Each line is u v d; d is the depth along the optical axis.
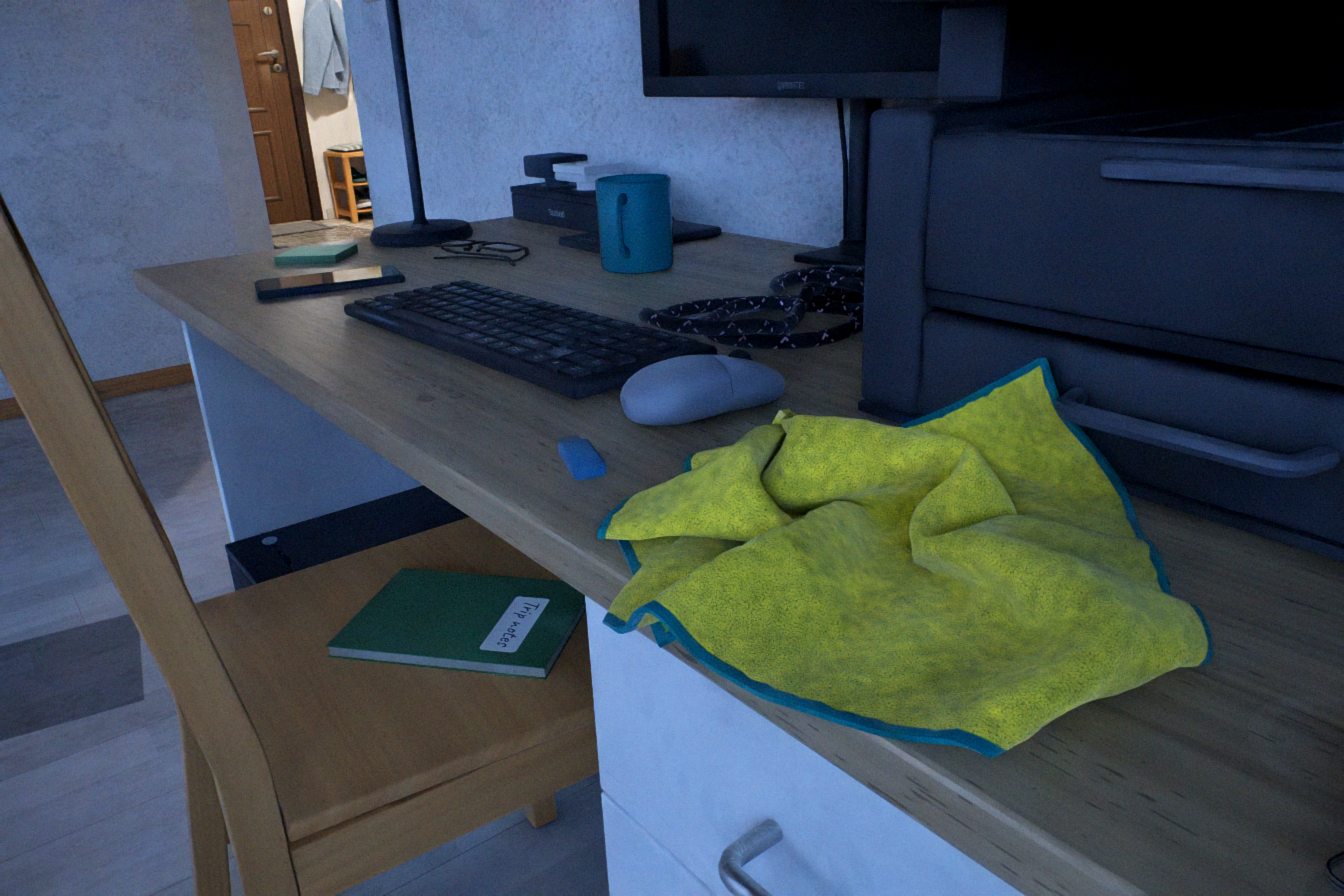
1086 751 0.316
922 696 0.341
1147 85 0.635
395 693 0.839
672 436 0.596
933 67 0.812
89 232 3.068
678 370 0.597
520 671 0.853
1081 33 0.575
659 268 1.058
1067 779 0.305
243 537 1.353
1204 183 0.401
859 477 0.443
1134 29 0.607
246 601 0.997
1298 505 0.416
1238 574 0.416
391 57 2.033
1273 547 0.437
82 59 2.939
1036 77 0.559
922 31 0.812
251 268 1.183
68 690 1.671
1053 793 0.299
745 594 0.384
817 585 0.394
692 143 1.358
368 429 0.659
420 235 1.262
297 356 0.802
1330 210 0.379
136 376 3.253
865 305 0.582
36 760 1.500
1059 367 0.488
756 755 0.427
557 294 0.979
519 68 1.658
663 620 0.365
